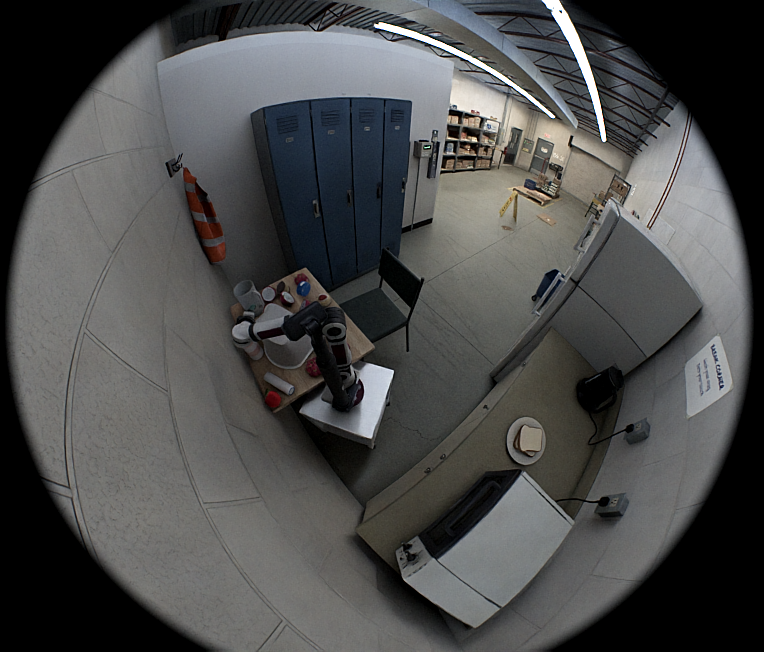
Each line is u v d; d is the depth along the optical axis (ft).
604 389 2.052
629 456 1.191
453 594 0.748
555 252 10.497
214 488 0.741
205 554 0.337
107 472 0.210
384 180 5.829
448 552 1.030
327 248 6.346
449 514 1.664
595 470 1.587
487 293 7.974
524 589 0.769
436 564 0.967
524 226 12.080
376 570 1.418
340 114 3.644
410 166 7.672
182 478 0.574
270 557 0.632
